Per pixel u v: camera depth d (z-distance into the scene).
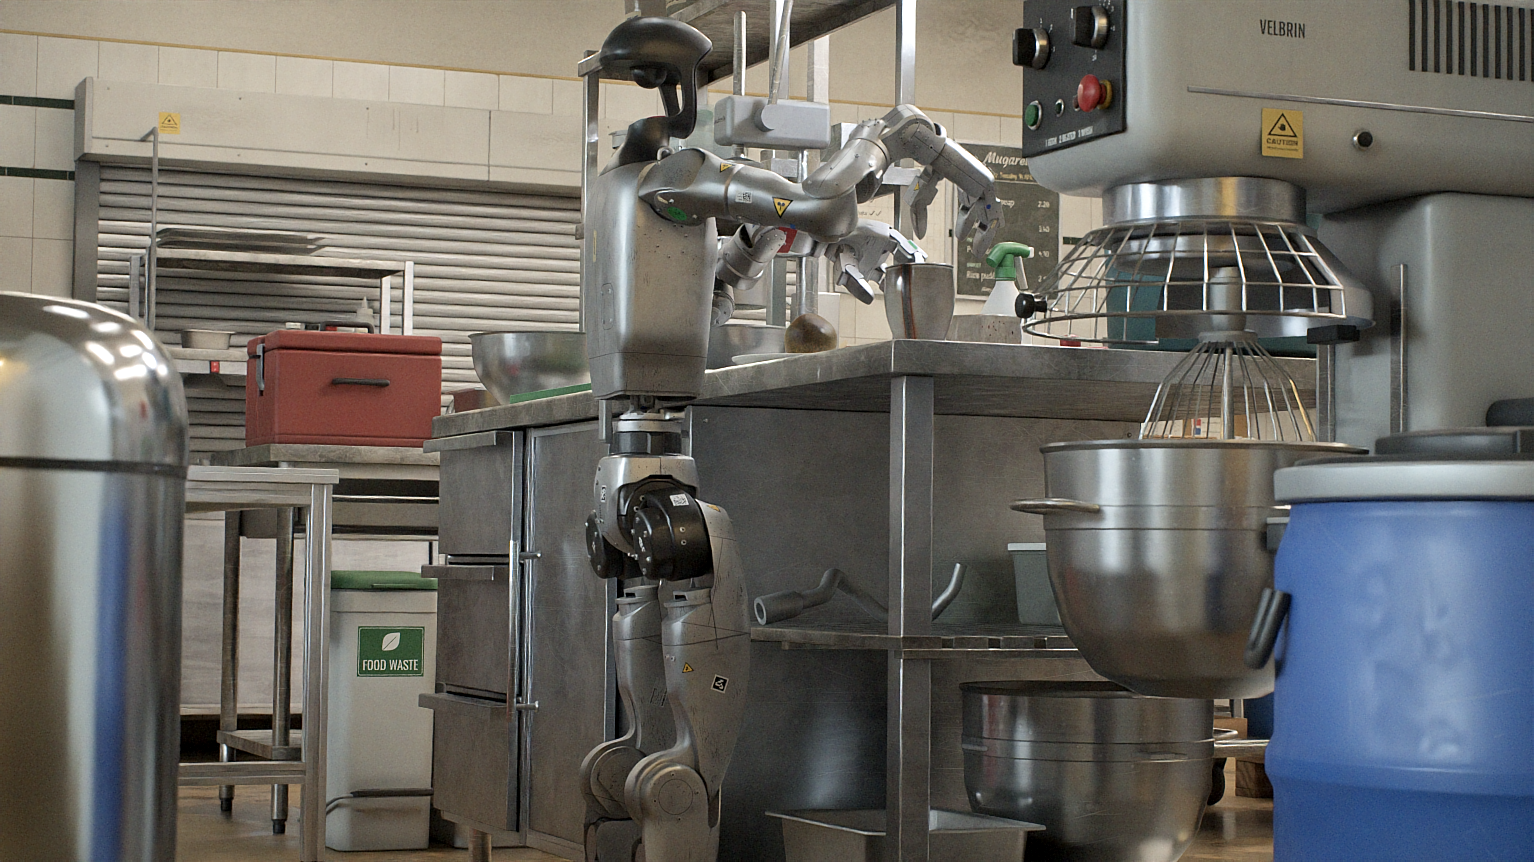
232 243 8.948
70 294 9.155
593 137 5.175
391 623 6.001
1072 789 3.619
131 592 1.893
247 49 9.425
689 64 3.431
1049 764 3.630
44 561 1.833
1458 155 2.967
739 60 4.106
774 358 3.743
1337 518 2.090
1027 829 3.522
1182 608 2.834
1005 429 4.116
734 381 3.690
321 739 5.589
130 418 1.891
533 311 9.733
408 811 6.008
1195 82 2.839
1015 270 4.530
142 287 9.212
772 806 3.948
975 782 3.725
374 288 9.520
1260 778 7.712
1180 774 3.655
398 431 6.630
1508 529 1.994
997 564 4.103
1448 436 2.091
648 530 3.289
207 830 6.398
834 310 6.902
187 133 9.096
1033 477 4.132
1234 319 2.935
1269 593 2.229
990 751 3.687
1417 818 2.008
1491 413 2.986
